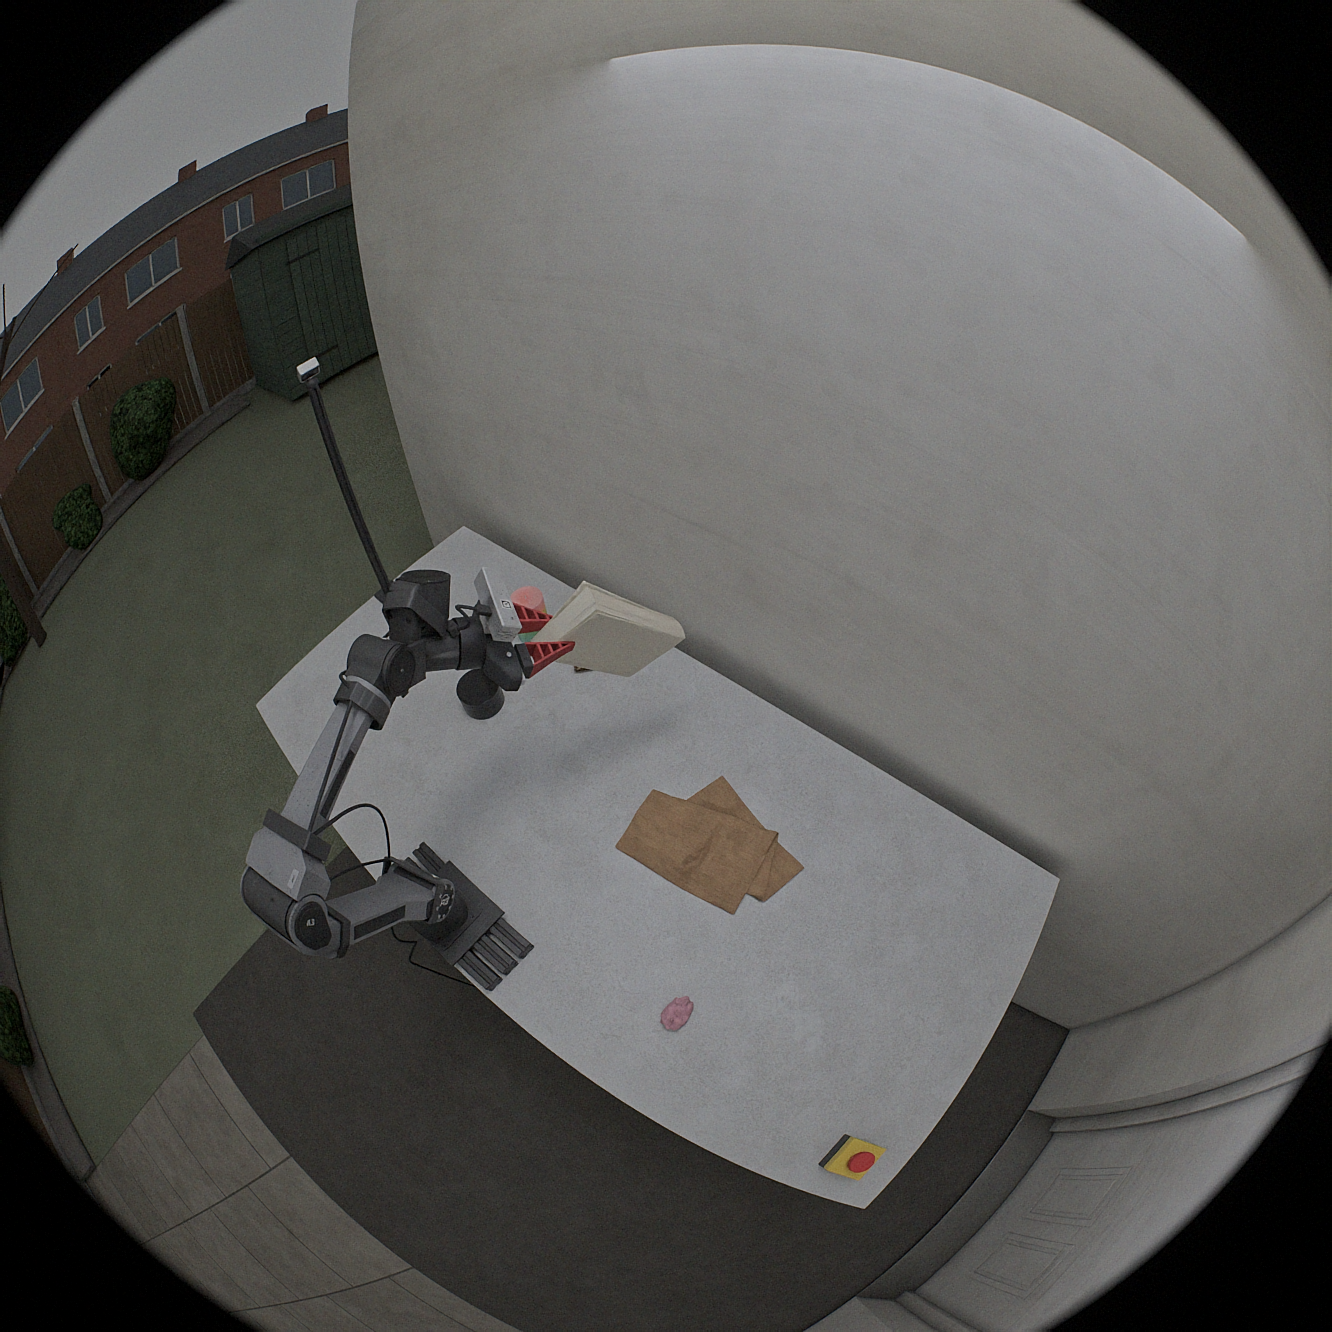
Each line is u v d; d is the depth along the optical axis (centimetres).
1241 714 34.8
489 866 85.0
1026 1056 105.3
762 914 79.4
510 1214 84.6
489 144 55.7
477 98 46.9
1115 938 73.4
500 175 60.8
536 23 28.7
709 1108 59.4
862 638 83.9
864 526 70.7
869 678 88.2
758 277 54.9
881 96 25.2
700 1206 89.8
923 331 46.8
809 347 58.0
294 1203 60.8
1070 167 17.4
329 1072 110.4
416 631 55.5
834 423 63.4
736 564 92.7
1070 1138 63.7
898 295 45.5
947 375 48.5
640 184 52.3
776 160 40.3
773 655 101.4
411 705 104.7
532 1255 72.0
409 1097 110.6
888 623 78.4
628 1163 101.8
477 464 126.5
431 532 173.6
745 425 72.8
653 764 96.5
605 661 77.4
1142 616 45.4
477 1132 105.7
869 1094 57.8
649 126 43.5
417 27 28.0
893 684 85.2
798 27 20.1
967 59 12.7
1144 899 62.7
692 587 104.5
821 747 97.4
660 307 66.9
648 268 62.9
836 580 80.3
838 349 55.7
